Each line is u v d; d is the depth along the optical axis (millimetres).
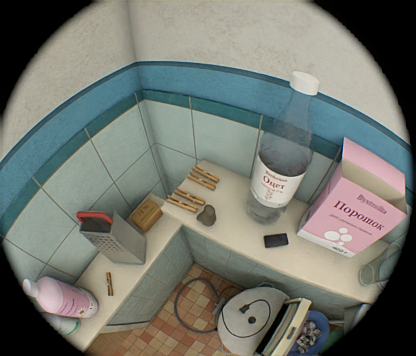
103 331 615
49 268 316
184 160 534
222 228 360
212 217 356
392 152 183
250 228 356
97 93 313
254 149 369
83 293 347
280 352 449
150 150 542
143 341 1094
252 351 578
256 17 181
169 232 528
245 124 335
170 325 1215
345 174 226
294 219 360
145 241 506
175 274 1269
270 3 151
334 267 280
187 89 354
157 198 605
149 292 967
